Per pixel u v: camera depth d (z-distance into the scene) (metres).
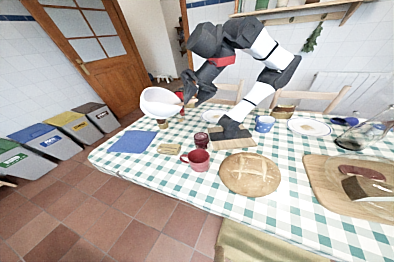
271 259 0.492
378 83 1.300
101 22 1.642
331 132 0.620
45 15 1.232
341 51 1.299
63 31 1.376
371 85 1.332
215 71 0.352
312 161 0.502
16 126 1.414
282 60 0.405
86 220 1.016
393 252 0.306
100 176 1.335
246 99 0.510
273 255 0.500
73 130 1.518
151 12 2.732
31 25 1.313
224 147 0.602
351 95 1.456
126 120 2.204
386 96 1.450
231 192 0.447
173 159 0.584
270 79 0.463
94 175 1.351
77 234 0.946
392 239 0.324
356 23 1.134
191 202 0.453
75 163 1.506
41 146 1.317
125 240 0.896
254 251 0.513
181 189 0.469
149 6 2.661
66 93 1.702
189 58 1.872
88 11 1.504
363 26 1.134
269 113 0.825
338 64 1.382
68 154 1.552
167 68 3.654
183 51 3.443
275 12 1.233
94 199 1.146
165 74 3.743
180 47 3.493
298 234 0.345
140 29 3.080
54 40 1.329
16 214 1.094
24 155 1.232
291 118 0.735
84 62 1.605
